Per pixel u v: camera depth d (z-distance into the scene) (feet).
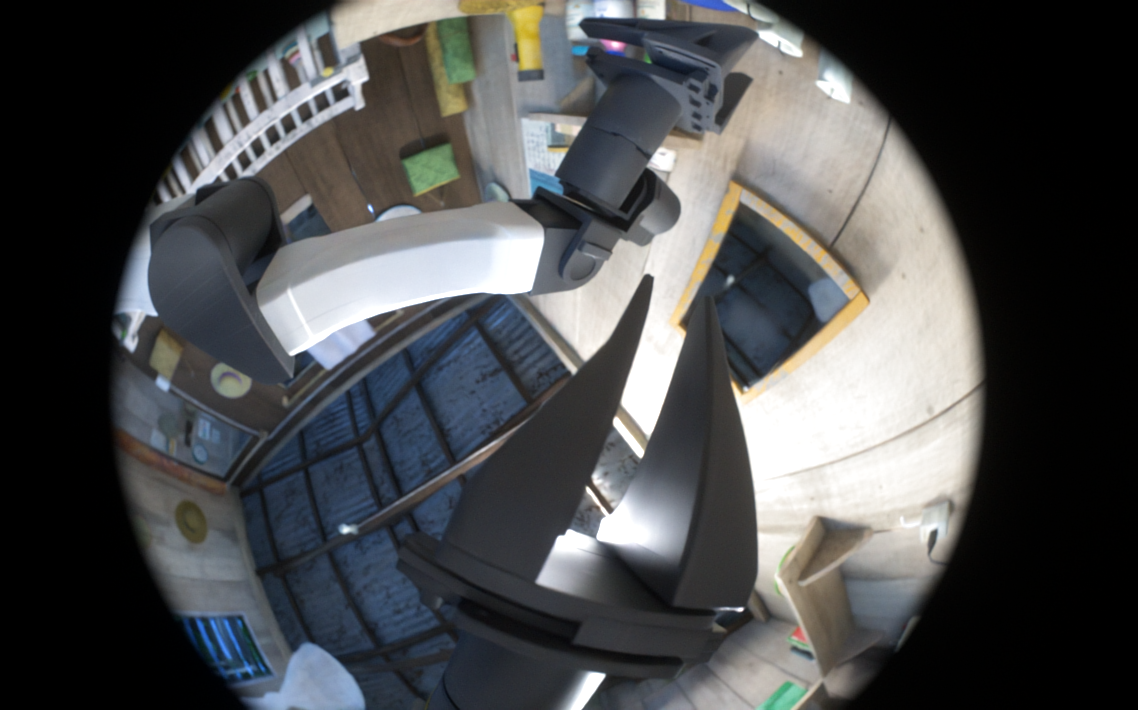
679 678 2.059
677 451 0.186
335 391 4.885
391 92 1.298
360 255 0.328
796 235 0.640
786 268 0.810
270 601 2.349
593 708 2.201
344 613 3.508
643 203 0.530
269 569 2.861
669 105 0.262
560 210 0.557
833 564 0.692
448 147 2.476
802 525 1.320
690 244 1.374
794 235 0.651
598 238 0.510
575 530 4.410
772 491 1.652
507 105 1.574
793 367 1.026
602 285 2.602
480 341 6.080
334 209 2.291
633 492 0.275
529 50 0.527
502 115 1.757
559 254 0.535
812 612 0.690
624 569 0.206
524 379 5.450
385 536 5.336
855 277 0.481
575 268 0.571
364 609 3.846
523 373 5.474
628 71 0.216
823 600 0.701
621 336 0.179
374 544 5.118
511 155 2.245
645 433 3.696
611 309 2.731
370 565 4.724
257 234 0.188
